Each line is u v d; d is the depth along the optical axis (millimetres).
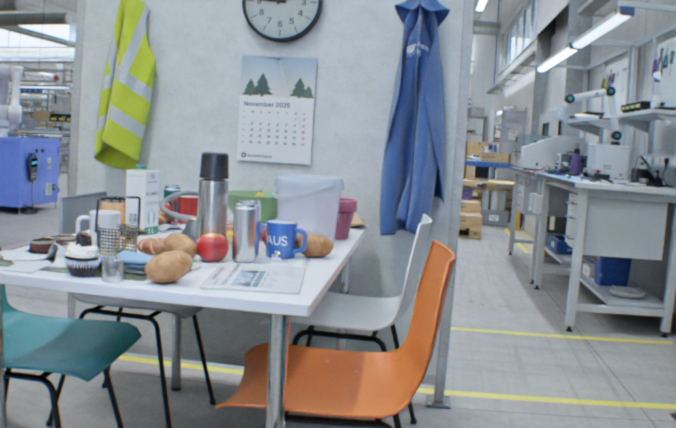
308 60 2742
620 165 5021
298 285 1465
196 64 2813
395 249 2790
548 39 9164
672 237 3994
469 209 8593
